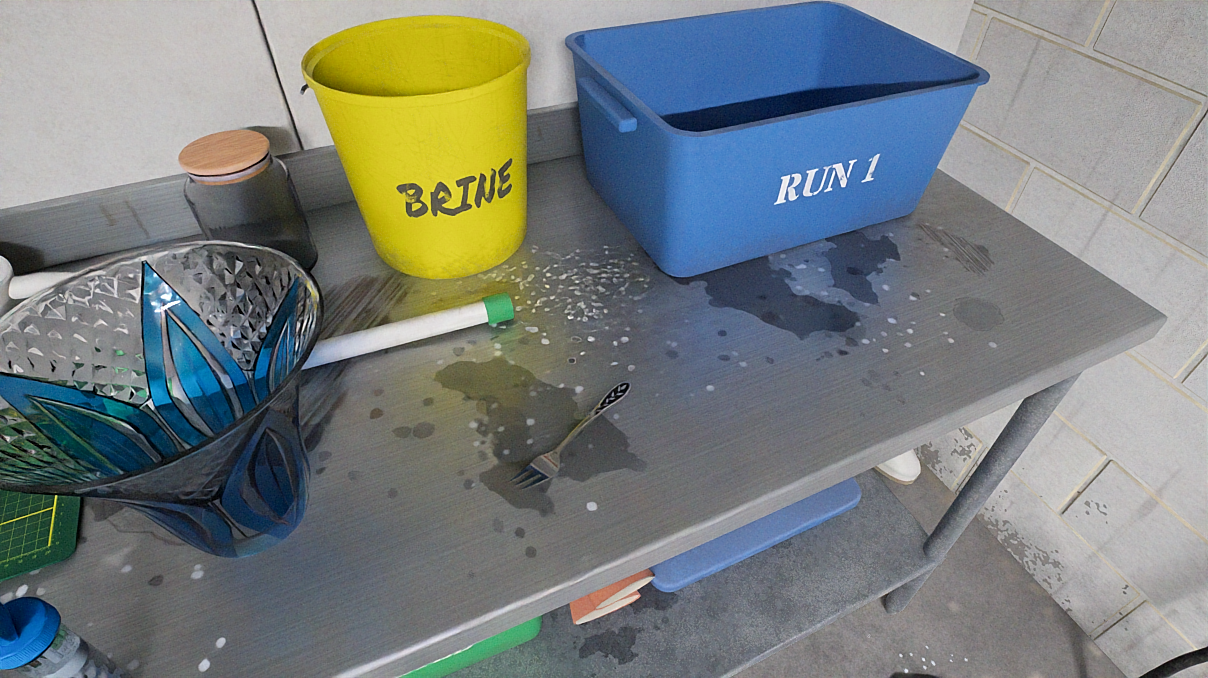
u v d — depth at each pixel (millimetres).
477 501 563
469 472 585
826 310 760
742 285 789
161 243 822
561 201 915
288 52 765
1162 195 1001
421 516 551
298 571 512
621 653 1068
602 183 891
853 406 653
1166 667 1102
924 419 643
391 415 630
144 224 799
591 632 1092
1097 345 729
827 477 605
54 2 640
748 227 775
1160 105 967
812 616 1121
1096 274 827
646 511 561
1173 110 953
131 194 771
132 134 747
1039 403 897
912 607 1400
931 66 848
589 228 868
